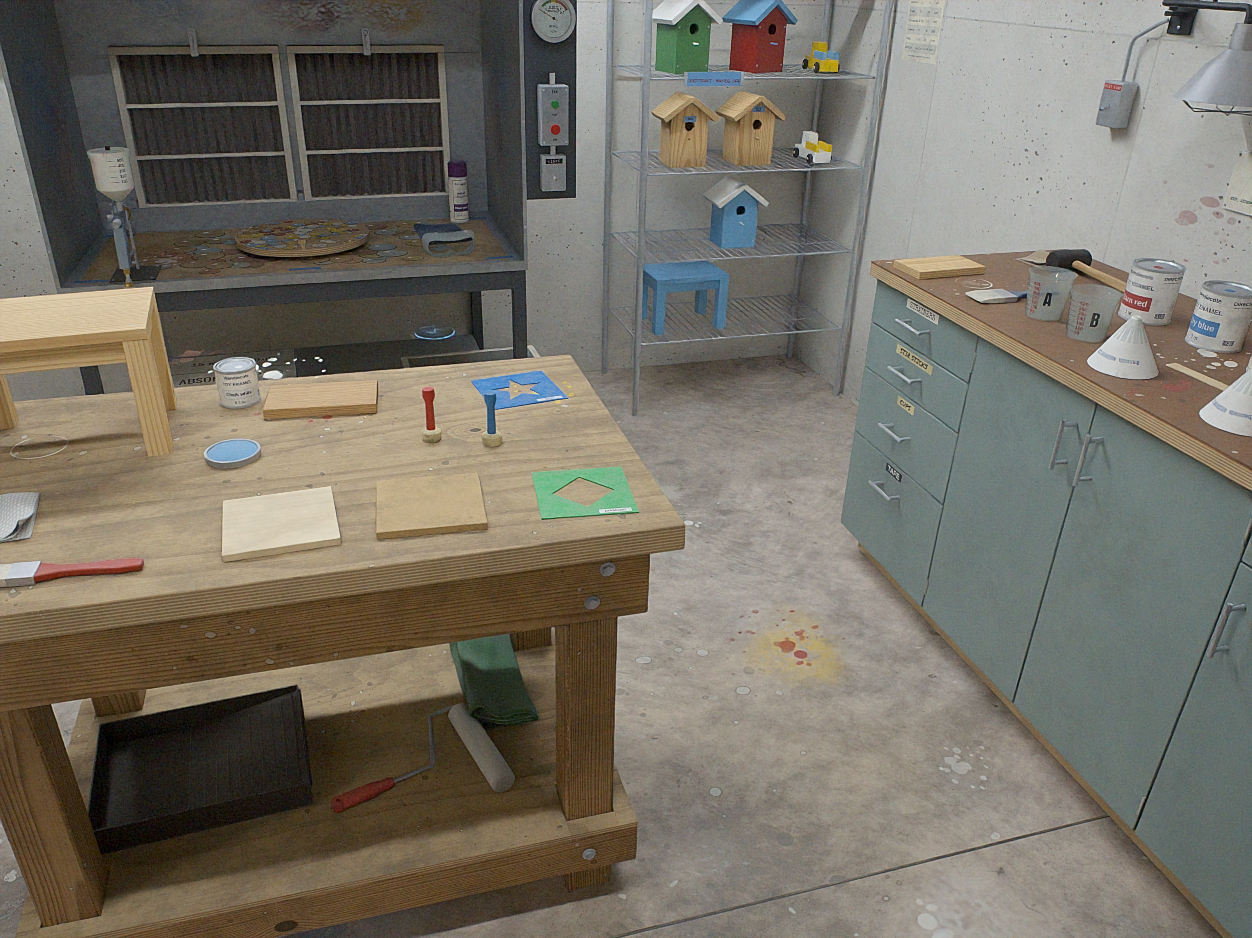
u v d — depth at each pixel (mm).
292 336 3832
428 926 1808
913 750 2243
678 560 2937
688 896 1879
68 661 1318
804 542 3043
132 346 1525
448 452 1648
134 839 1700
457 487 1516
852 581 2856
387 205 3317
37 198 2483
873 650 2569
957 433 2336
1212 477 1641
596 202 3924
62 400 1805
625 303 4164
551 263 3990
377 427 1730
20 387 3634
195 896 1623
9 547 1359
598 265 4051
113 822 1752
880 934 1813
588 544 1419
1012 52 2867
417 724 2002
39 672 1313
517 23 2630
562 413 1799
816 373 4302
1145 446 1775
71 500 1478
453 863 1705
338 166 3244
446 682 2120
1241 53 1998
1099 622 1939
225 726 1956
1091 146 2614
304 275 2761
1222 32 2193
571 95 2736
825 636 2619
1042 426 2037
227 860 1689
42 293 3506
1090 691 1986
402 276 2840
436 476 1546
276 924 1653
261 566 1331
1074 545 1984
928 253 3394
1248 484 1552
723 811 2071
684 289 3783
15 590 1268
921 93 3325
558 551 1410
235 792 1798
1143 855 1985
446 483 1527
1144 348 1868
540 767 1903
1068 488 1983
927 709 2369
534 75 2684
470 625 1476
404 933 1794
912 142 3409
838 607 2739
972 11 3018
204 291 2716
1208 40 2230
